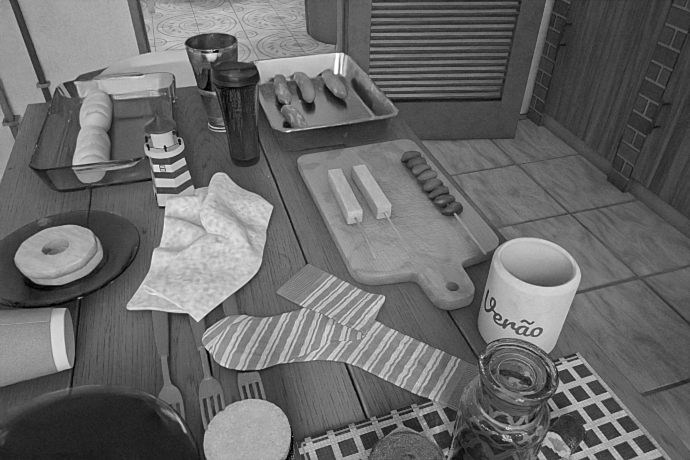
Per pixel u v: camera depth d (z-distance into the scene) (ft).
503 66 8.377
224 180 2.552
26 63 6.336
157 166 2.476
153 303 2.060
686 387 4.770
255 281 2.209
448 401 1.744
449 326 2.026
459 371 1.852
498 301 1.810
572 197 7.105
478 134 8.225
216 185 2.477
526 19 7.178
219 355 1.856
